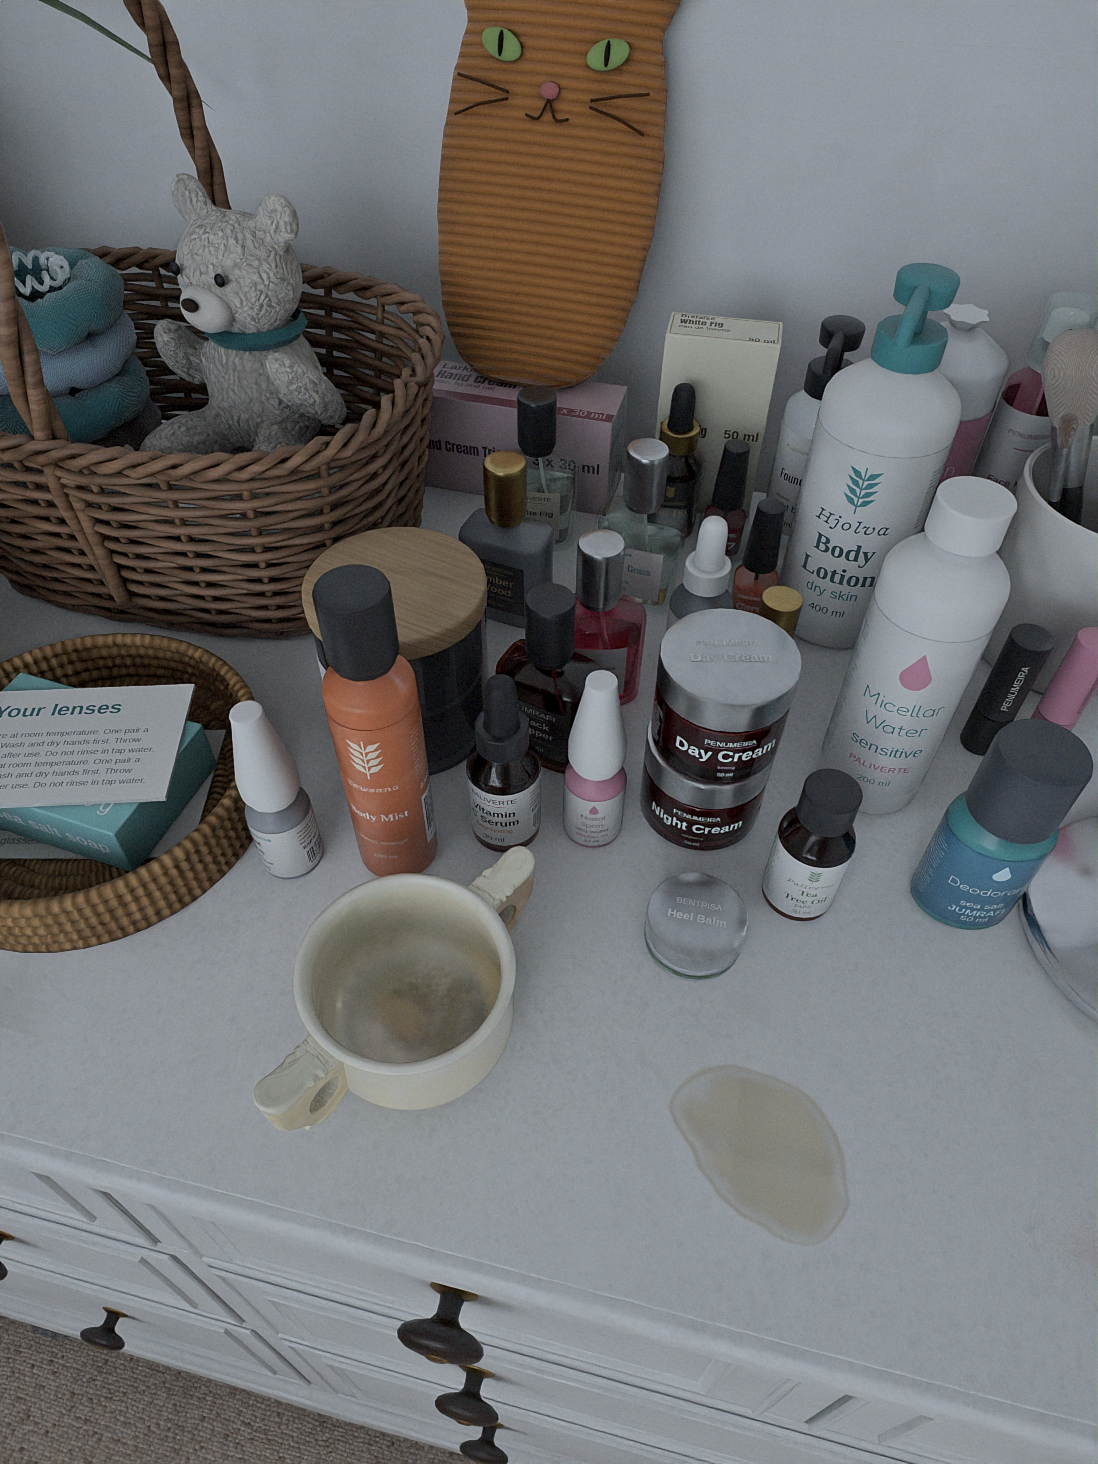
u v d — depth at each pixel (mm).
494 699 387
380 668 348
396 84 603
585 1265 335
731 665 392
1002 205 574
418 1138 363
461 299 591
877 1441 511
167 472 436
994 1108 372
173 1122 366
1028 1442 313
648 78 532
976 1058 386
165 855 406
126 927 415
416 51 587
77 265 518
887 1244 340
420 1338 454
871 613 402
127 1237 583
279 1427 1081
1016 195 569
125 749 438
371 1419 990
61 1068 380
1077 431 475
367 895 374
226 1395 1100
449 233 582
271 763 387
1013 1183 354
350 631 331
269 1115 317
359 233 677
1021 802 360
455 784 478
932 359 436
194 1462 1059
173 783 441
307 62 605
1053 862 436
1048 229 578
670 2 517
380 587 333
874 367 451
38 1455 1062
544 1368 585
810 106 560
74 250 524
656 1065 383
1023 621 501
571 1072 381
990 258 596
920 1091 377
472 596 430
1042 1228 344
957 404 454
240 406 530
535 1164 357
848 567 502
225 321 488
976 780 380
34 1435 1074
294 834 417
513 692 389
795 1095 375
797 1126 367
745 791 421
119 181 690
